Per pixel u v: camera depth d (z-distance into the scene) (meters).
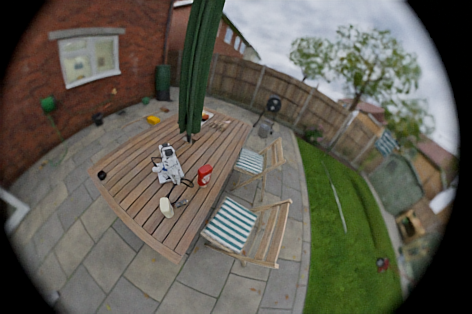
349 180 2.458
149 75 2.718
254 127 3.178
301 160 2.522
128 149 0.718
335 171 2.560
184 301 0.446
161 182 0.600
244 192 1.537
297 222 1.286
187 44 0.450
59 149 0.887
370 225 1.142
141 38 1.721
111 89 1.832
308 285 0.590
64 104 0.848
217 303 0.484
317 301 0.373
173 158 0.471
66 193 0.611
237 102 4.274
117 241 0.644
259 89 3.689
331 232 1.129
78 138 1.269
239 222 0.774
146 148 0.774
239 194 1.496
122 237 0.698
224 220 0.764
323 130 3.234
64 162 0.831
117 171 0.557
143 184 0.566
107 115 2.036
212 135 1.100
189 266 0.727
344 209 1.544
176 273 0.641
